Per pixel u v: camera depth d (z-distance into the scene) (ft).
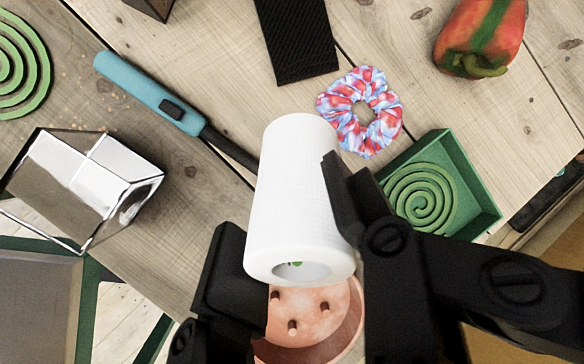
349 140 0.922
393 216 0.186
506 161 1.067
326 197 0.300
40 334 0.918
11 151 0.829
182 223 0.931
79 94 0.831
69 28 0.801
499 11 0.752
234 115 0.902
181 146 0.893
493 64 0.801
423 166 0.994
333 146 0.381
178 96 0.869
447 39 0.804
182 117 0.807
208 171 0.917
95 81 0.831
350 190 0.237
